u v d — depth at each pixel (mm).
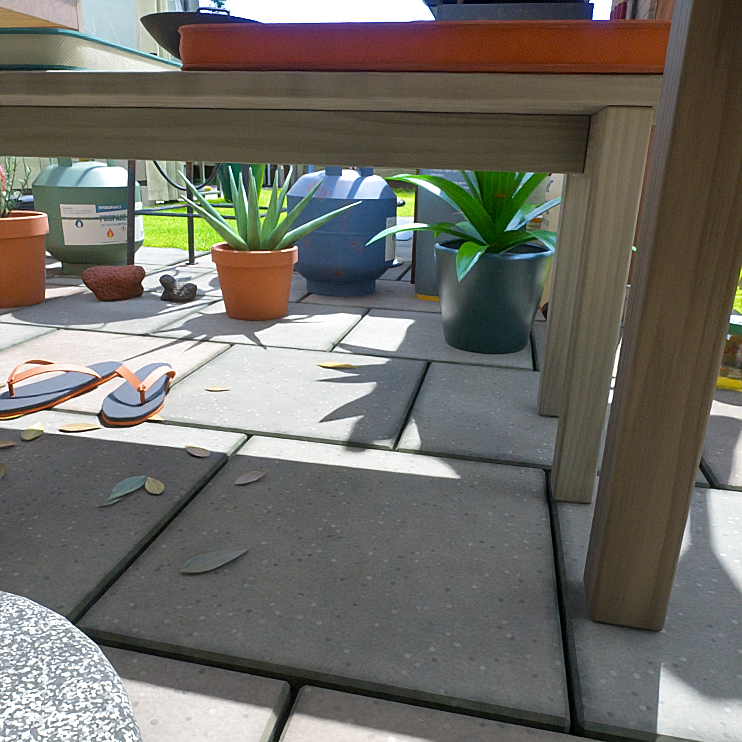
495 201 1202
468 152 750
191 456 805
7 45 676
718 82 393
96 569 583
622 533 500
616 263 629
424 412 966
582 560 617
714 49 388
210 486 735
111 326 1384
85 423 884
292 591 562
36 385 990
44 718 361
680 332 444
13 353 1186
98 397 988
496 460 821
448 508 703
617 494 491
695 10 385
